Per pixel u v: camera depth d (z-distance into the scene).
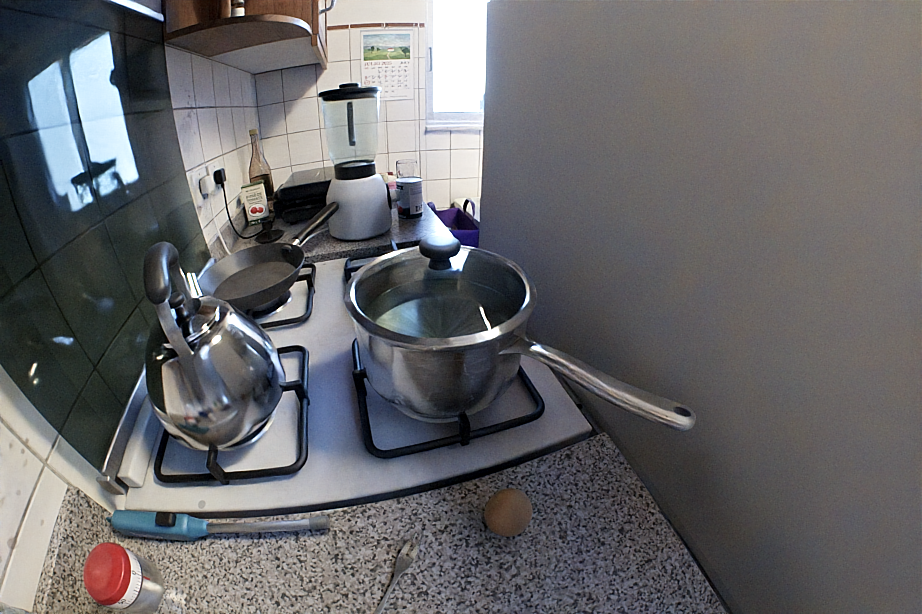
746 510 0.248
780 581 0.171
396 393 0.317
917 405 0.076
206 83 0.589
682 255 0.339
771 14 0.126
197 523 0.206
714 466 0.307
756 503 0.236
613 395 0.228
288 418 0.366
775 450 0.223
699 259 0.315
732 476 0.278
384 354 0.292
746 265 0.255
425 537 0.249
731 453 0.283
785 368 0.218
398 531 0.253
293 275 0.517
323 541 0.237
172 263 0.271
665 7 0.230
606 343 0.512
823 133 0.135
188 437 0.252
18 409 0.120
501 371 0.316
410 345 0.265
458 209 1.500
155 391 0.238
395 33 1.086
